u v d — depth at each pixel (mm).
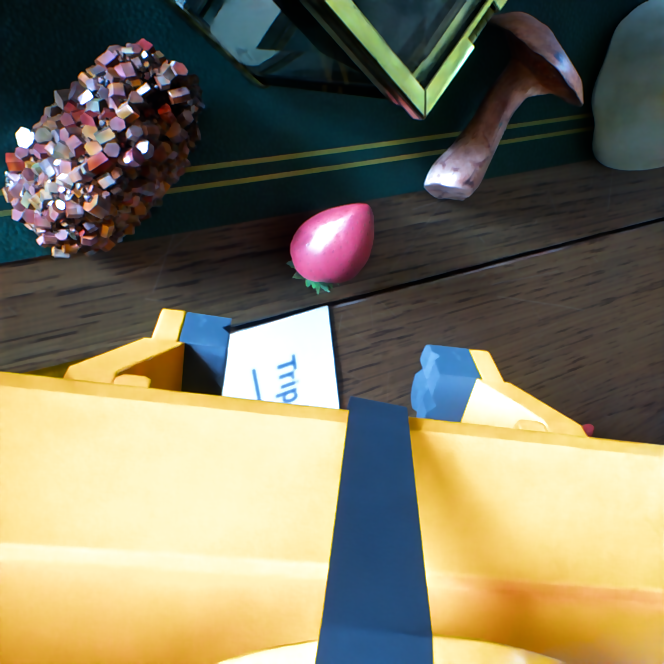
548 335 307
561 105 250
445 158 220
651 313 345
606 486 109
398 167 223
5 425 94
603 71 247
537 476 108
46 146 155
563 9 232
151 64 158
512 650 63
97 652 71
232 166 192
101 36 162
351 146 210
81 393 103
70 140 151
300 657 59
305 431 106
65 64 160
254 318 218
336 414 112
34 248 174
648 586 92
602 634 87
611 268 311
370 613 62
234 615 78
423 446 109
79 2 157
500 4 137
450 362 155
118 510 85
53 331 186
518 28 198
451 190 224
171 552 81
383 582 67
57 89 162
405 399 274
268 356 227
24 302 179
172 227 190
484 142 216
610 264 309
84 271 183
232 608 79
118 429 98
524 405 142
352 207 195
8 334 180
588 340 326
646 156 253
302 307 227
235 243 204
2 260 171
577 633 86
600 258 303
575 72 204
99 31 161
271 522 88
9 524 80
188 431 100
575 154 265
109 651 72
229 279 208
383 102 210
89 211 154
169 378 140
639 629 89
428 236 243
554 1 228
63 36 158
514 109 217
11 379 103
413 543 75
